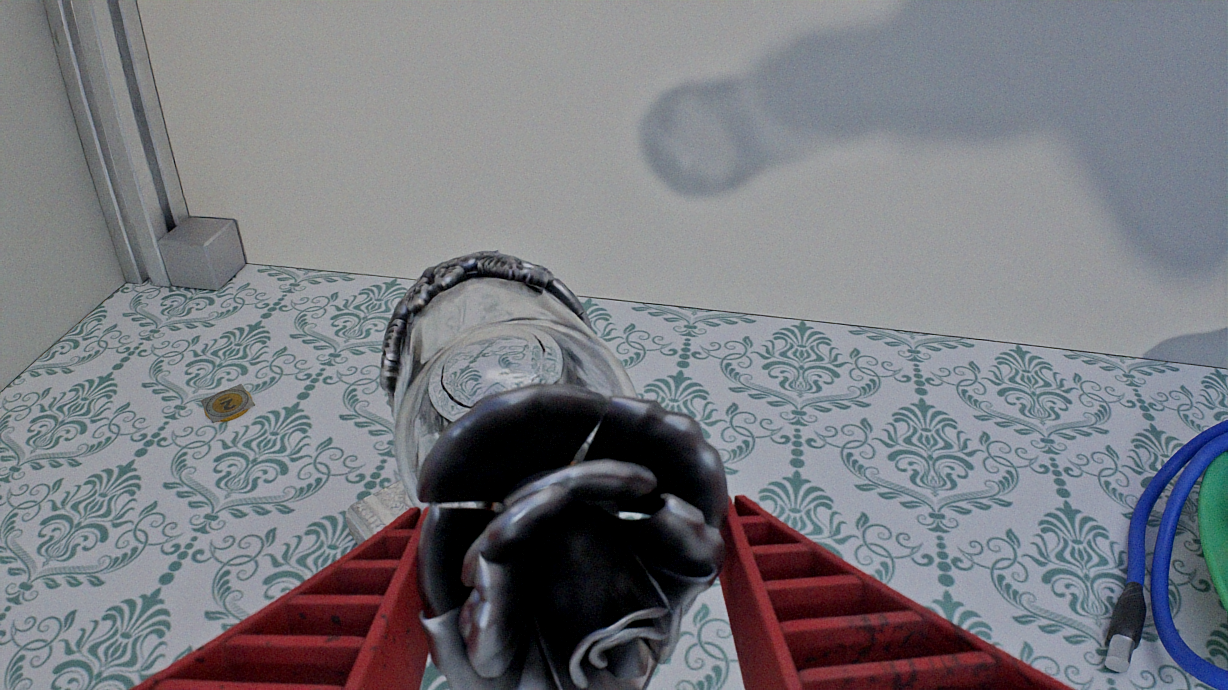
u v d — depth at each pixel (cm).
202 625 31.6
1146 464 38.7
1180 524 35.3
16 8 41.2
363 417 42.6
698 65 42.5
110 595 32.6
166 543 35.2
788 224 46.5
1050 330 46.6
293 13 45.1
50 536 35.2
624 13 41.7
